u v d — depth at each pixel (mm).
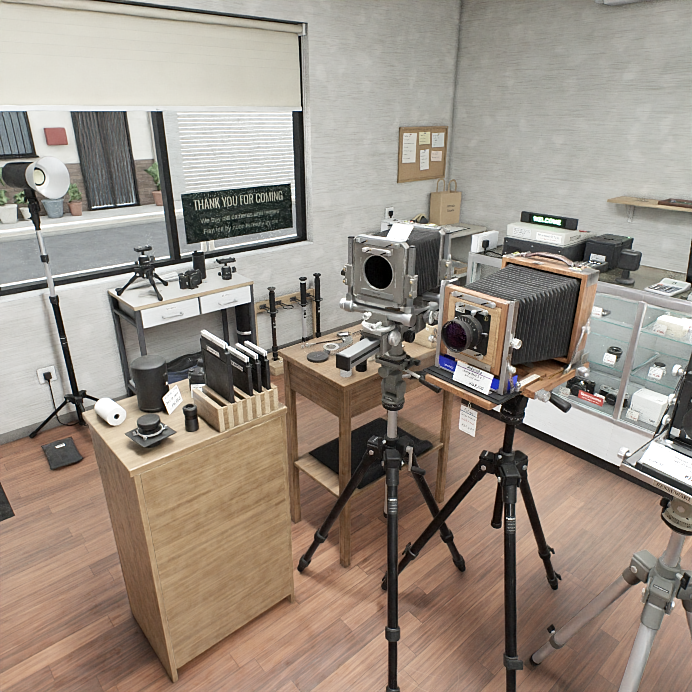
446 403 2203
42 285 2792
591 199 3678
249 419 1531
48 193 2380
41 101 2531
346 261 4051
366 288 1350
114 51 2668
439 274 1428
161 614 1530
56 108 2572
